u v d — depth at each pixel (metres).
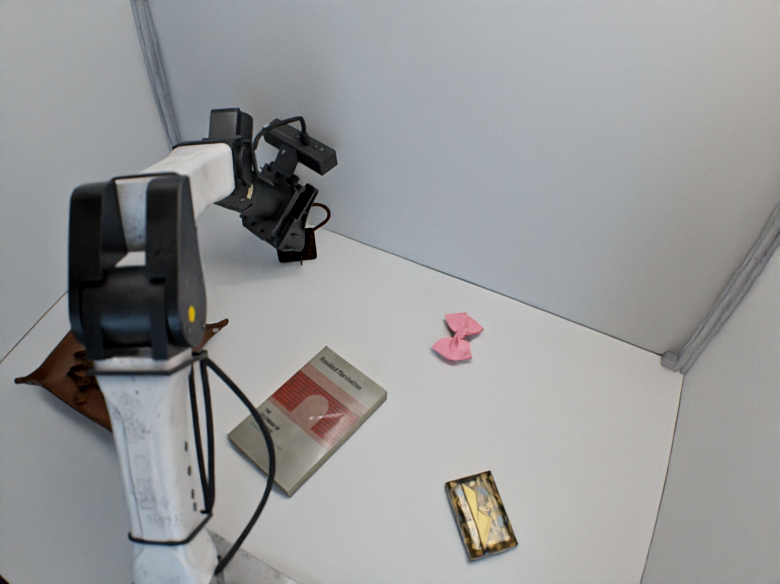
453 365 0.712
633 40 0.452
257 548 0.545
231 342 0.726
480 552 0.532
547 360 0.719
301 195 0.717
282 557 0.540
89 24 0.623
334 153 0.670
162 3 0.673
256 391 0.677
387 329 0.749
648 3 0.418
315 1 0.577
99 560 0.516
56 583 0.490
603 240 0.639
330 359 0.687
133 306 0.338
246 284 0.797
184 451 0.386
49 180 0.672
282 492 0.590
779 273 0.475
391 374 0.700
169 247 0.340
